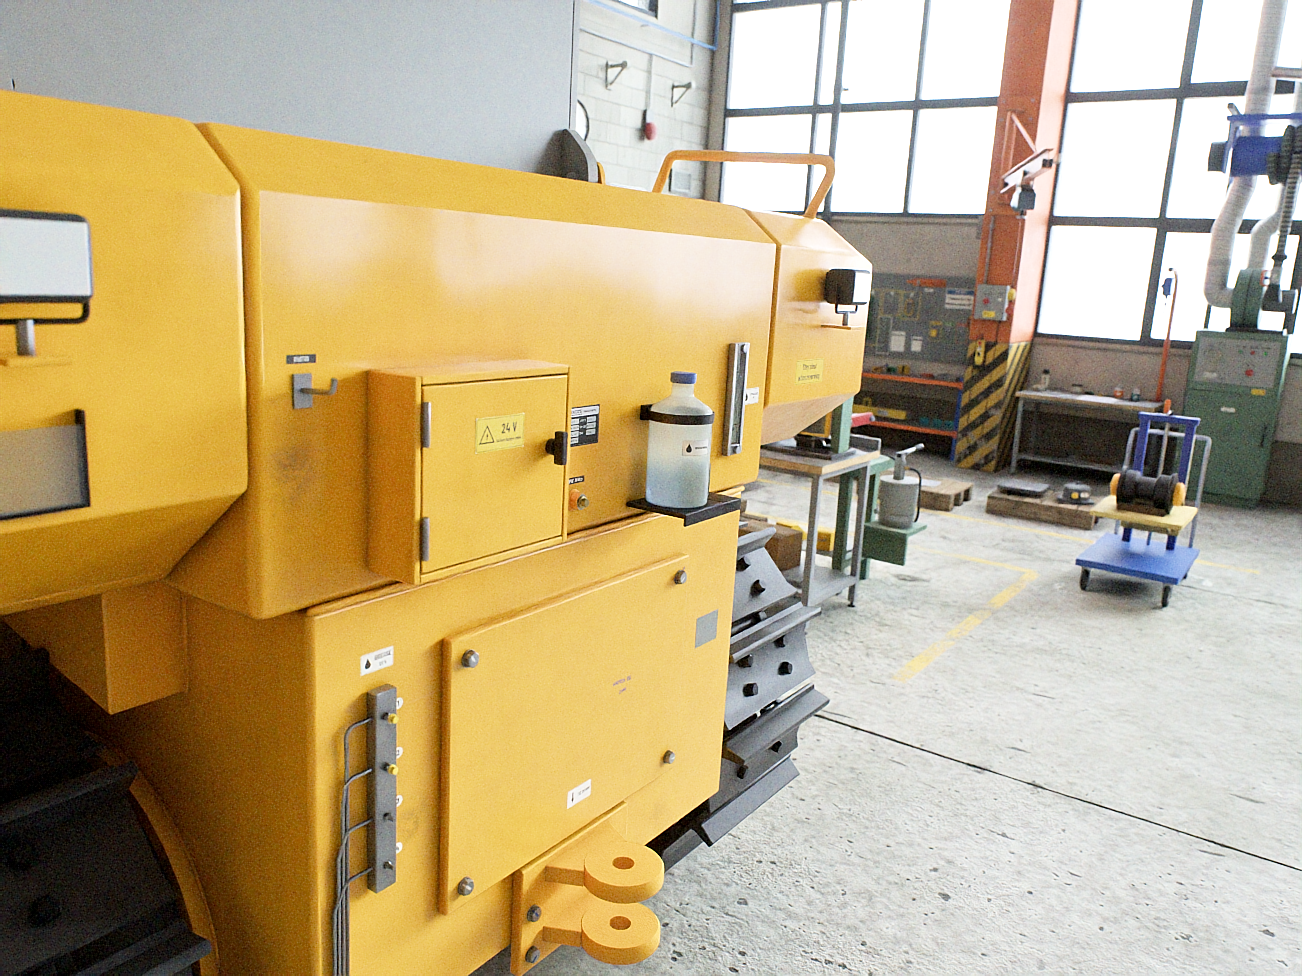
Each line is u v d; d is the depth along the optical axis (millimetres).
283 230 1228
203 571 1343
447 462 1385
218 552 1316
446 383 1375
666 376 1958
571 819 1907
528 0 2374
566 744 1854
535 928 1861
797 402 2446
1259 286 8538
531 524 1553
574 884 1852
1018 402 10119
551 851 1871
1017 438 9712
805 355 2428
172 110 1737
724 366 2129
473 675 1614
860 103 10841
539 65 2439
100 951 1518
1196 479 8974
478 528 1458
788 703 2829
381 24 2053
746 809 2790
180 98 1745
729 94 11763
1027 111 9162
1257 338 8559
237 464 1230
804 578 5077
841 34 10732
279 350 1251
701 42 11374
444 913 1659
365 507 1403
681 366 1995
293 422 1285
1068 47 9503
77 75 1605
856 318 2633
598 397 1793
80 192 1032
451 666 1570
